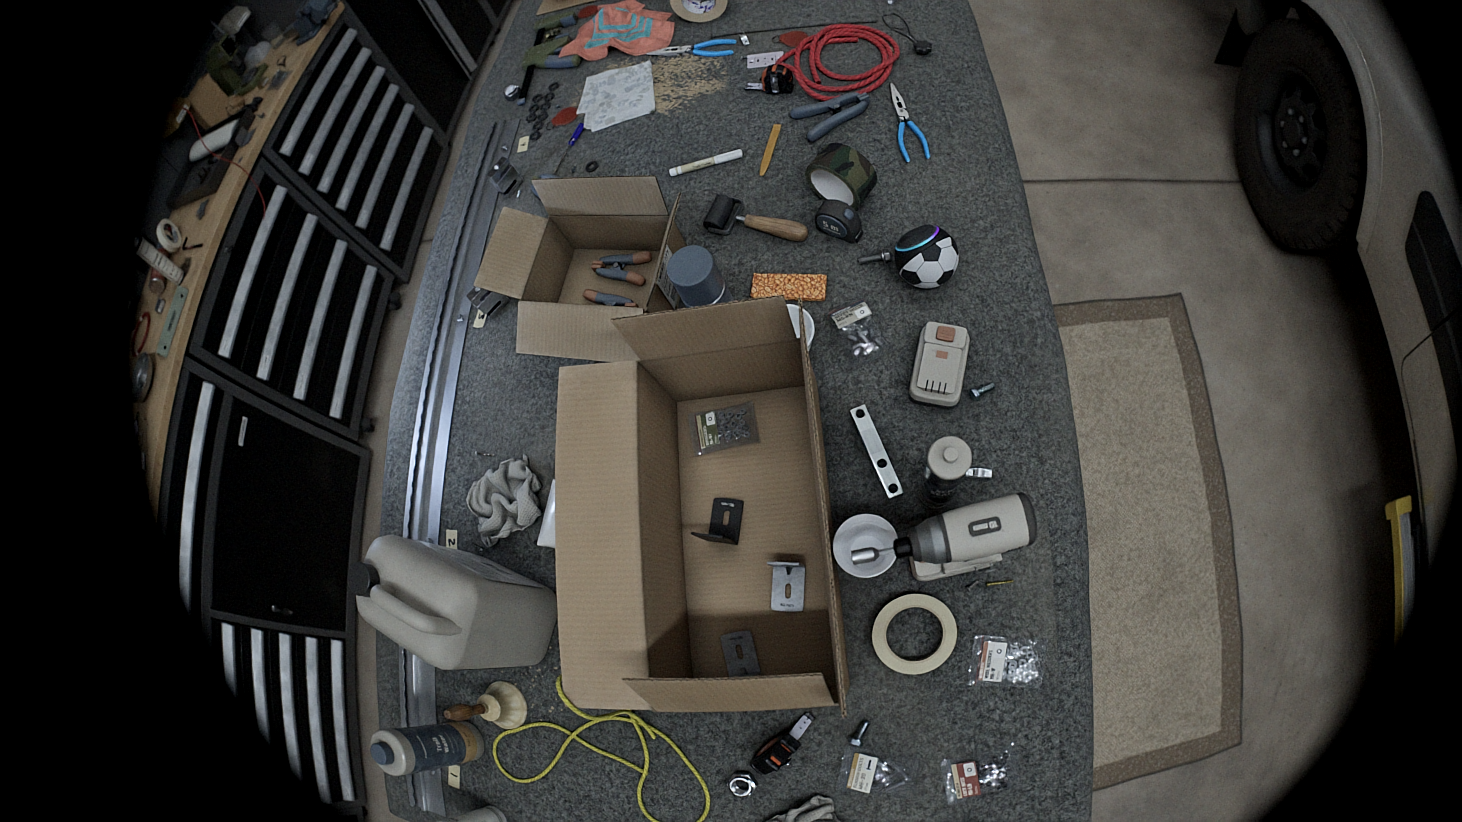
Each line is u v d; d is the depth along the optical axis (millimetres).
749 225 1077
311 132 1580
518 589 771
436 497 959
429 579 638
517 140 1282
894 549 653
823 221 1031
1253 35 1742
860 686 777
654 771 749
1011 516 627
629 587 698
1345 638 1235
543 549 907
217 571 1079
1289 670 1250
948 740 728
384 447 1908
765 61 1269
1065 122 2102
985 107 1150
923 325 983
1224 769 1170
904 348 972
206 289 1177
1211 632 1357
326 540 1578
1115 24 2306
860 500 886
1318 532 1401
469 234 1173
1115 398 1676
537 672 825
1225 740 1208
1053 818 650
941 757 718
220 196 1251
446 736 701
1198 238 1850
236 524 1200
